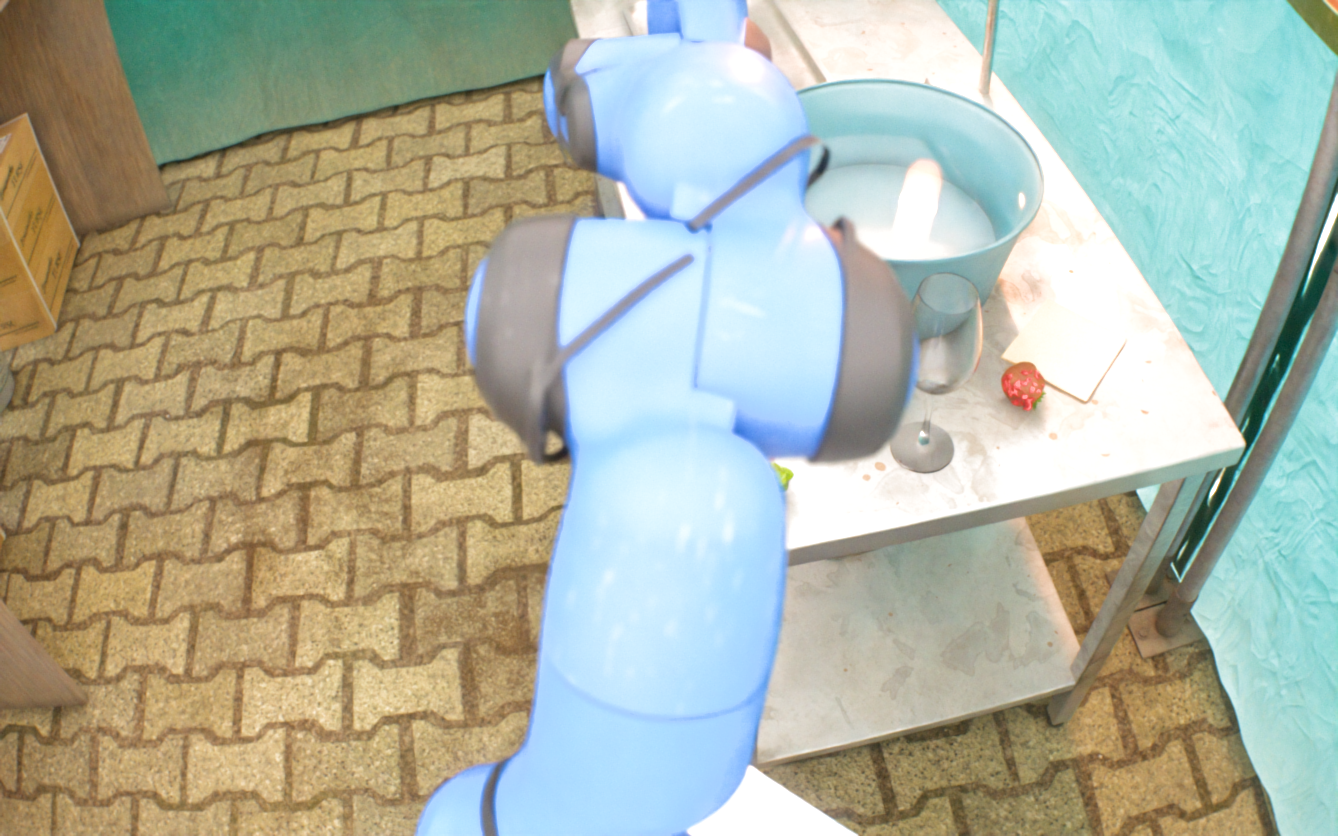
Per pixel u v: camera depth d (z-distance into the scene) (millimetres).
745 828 940
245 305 2563
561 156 2858
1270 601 1537
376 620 1966
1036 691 1604
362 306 2527
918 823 1659
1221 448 1118
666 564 432
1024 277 1308
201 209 2857
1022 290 1293
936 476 1120
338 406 2320
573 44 817
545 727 494
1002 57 2235
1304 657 1426
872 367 483
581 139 662
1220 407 1156
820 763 1743
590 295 475
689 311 474
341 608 1986
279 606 1993
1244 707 1633
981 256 1122
